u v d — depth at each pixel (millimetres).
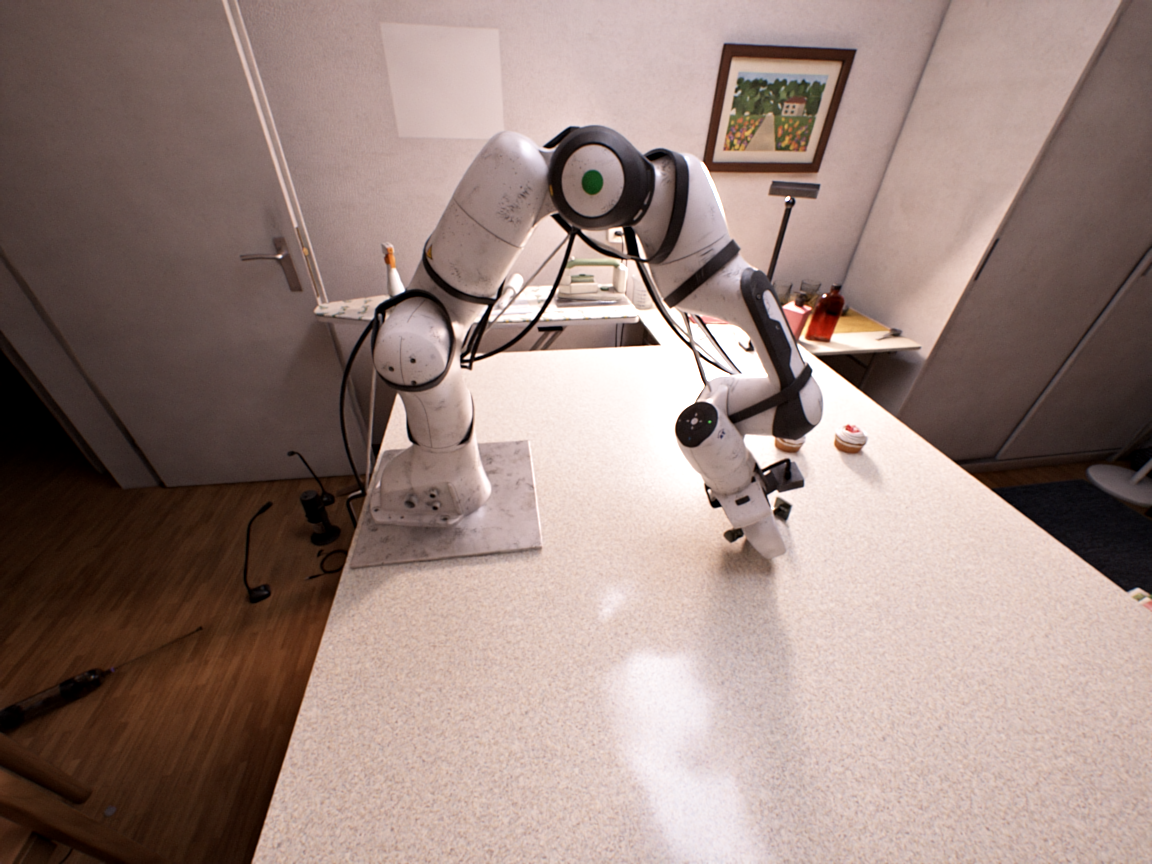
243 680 1409
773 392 635
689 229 555
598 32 1510
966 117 1582
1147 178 1528
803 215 1979
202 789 1187
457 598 715
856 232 2065
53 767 1087
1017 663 653
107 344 1685
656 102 1650
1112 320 1842
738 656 650
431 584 734
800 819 502
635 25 1515
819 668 639
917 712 596
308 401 1924
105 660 1451
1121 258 1700
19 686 1383
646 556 791
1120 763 556
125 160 1382
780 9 1555
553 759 542
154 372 1768
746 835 490
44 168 1369
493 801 508
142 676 1413
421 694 598
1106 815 514
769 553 741
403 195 1687
